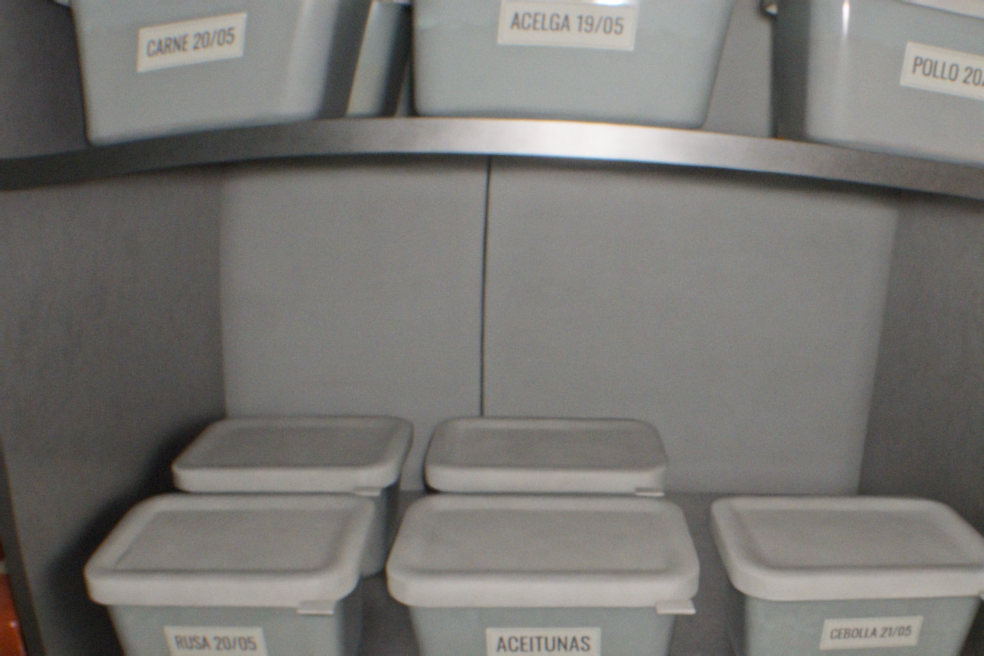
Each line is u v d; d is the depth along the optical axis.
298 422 0.762
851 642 0.660
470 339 0.888
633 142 0.438
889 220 0.954
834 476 1.067
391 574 0.540
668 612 0.573
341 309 0.836
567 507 0.672
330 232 0.800
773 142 0.456
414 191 0.809
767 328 0.970
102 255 0.493
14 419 0.392
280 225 0.780
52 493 0.451
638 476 0.745
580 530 0.640
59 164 0.338
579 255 0.884
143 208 0.552
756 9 0.822
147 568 0.497
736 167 0.457
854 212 0.940
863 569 0.633
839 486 1.074
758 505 0.721
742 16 0.822
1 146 0.334
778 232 0.928
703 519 0.941
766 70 0.852
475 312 0.878
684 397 0.978
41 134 0.370
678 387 0.971
